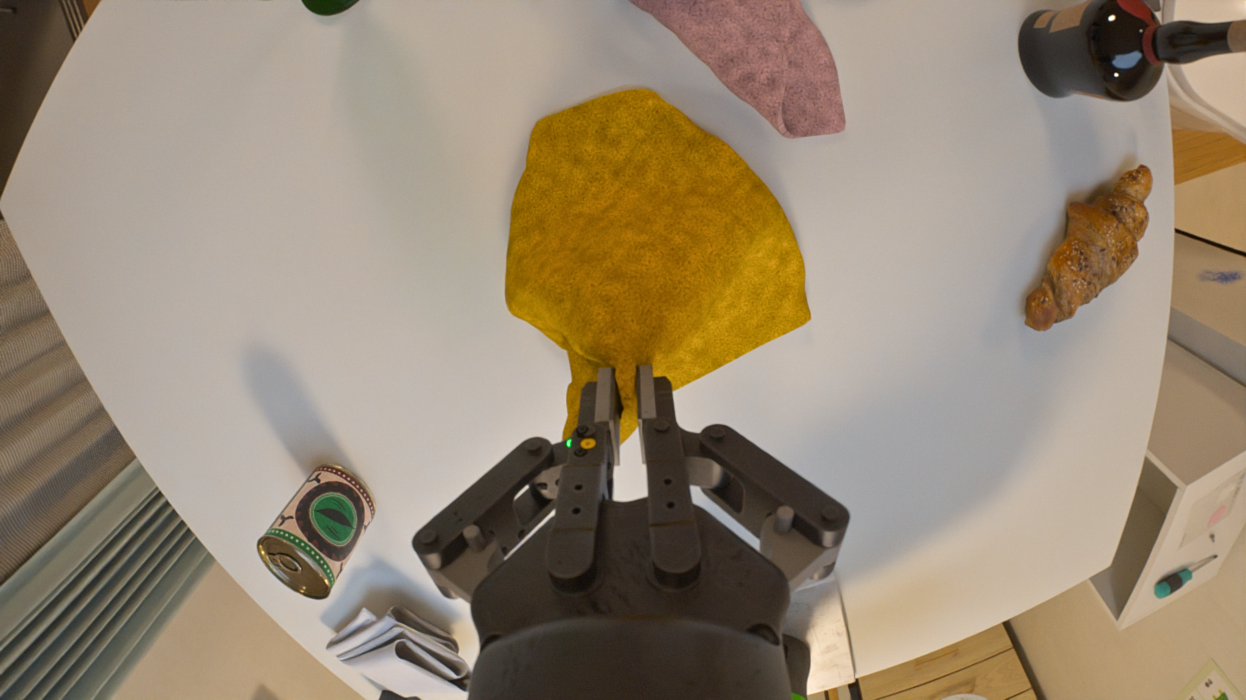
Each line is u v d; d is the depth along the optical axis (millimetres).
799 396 342
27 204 303
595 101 262
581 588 118
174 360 375
